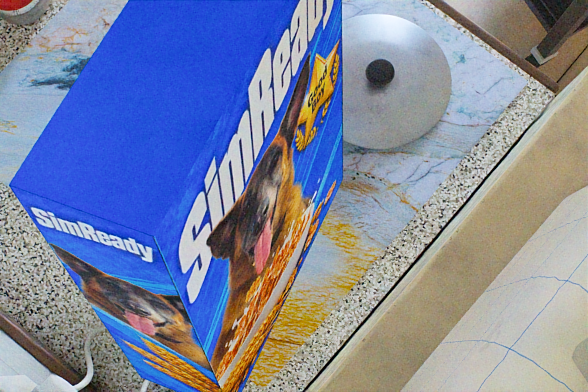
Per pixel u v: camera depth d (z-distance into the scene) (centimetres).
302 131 58.4
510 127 106.7
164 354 59.6
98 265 47.6
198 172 42.9
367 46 106.0
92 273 49.4
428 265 84.7
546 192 85.8
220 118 43.1
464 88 107.2
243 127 46.9
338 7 55.9
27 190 41.7
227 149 45.7
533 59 195.5
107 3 108.5
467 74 107.5
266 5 46.0
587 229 61.0
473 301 84.1
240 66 44.3
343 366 83.1
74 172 42.1
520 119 106.9
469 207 93.8
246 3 46.1
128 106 43.6
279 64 48.8
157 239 40.9
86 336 102.3
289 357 101.9
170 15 45.9
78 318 102.6
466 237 85.0
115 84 44.2
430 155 105.8
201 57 44.7
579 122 87.0
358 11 108.6
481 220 85.3
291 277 71.0
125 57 44.9
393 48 106.0
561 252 61.9
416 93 105.2
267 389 101.5
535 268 64.8
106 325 58.8
